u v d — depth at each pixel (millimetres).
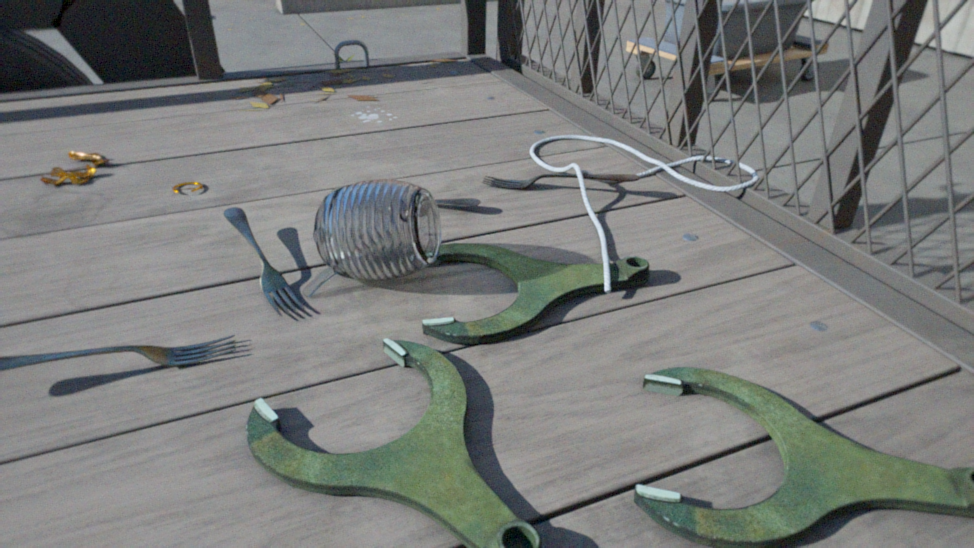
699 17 887
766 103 2747
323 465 458
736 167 921
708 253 738
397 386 545
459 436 482
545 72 1322
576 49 1176
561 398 535
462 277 690
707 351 588
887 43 659
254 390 540
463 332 590
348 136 1035
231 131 1045
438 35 3738
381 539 422
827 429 510
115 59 1331
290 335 603
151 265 701
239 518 434
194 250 729
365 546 418
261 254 677
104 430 501
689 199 855
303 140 1018
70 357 534
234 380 550
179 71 1386
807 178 776
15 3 1225
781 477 470
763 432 505
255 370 561
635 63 3268
